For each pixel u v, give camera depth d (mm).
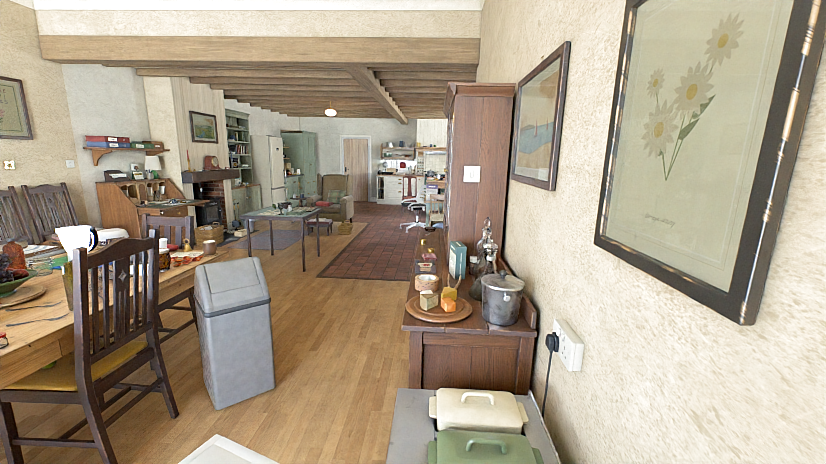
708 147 517
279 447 1800
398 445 929
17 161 3583
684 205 562
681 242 566
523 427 1002
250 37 3596
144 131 5133
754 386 442
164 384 1932
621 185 752
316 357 2602
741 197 458
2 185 3466
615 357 772
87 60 3780
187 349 2666
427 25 3491
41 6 3666
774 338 419
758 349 439
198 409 2051
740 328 465
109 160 4597
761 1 440
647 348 661
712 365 509
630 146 723
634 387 697
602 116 872
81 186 4243
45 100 3820
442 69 4227
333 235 6503
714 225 501
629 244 714
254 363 2116
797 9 382
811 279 381
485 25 3146
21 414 1980
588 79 961
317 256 5153
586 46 981
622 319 749
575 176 1025
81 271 1400
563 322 1042
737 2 475
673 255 583
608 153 787
